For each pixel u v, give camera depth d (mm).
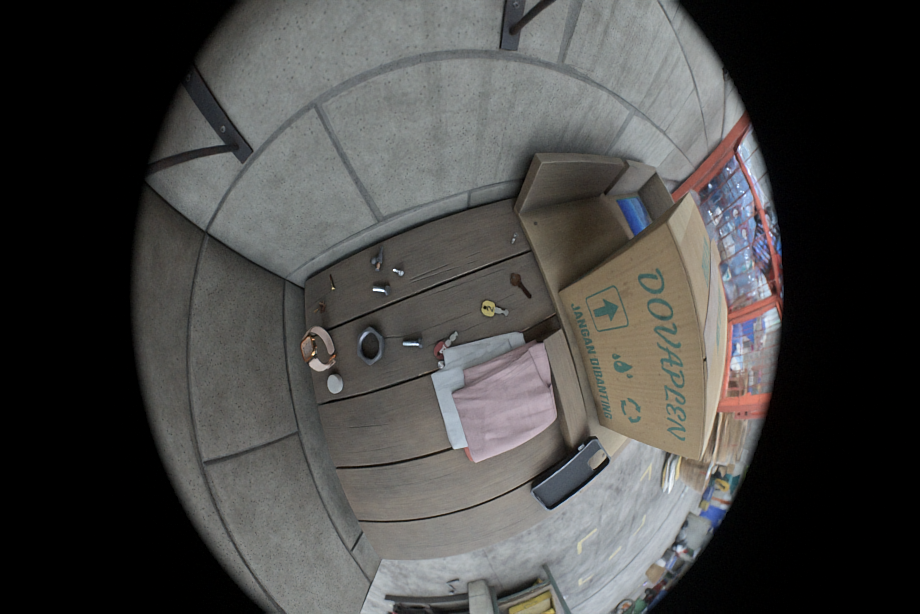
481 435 212
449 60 111
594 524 556
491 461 224
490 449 206
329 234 252
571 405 215
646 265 106
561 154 218
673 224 70
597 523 552
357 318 294
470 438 215
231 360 102
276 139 89
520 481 211
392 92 124
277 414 162
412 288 296
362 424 236
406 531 179
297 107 82
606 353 190
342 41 56
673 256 73
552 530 615
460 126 189
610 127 205
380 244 318
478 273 303
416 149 199
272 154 97
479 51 107
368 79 102
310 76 66
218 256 95
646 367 119
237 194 88
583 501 662
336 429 230
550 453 222
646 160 301
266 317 198
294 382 230
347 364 262
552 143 246
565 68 119
